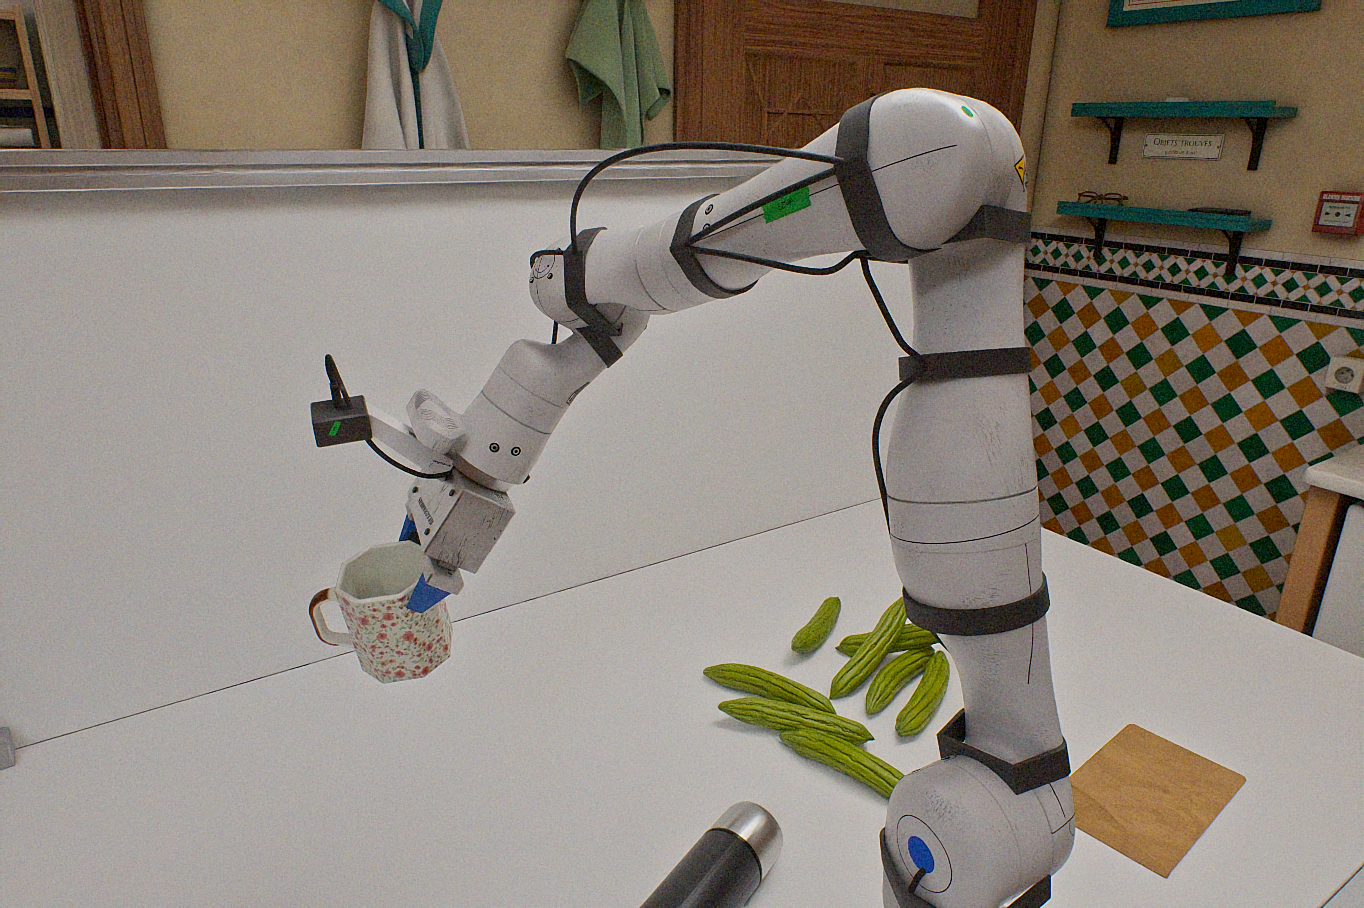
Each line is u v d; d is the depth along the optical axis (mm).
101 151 952
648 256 663
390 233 1181
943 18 2261
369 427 715
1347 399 2092
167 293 1058
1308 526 1679
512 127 1721
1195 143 2260
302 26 1476
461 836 981
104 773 1067
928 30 2243
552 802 1033
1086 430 2655
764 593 1502
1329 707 1226
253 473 1171
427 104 1502
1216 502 2381
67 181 943
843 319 1687
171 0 1369
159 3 1361
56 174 943
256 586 1215
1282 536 2261
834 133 532
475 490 742
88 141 1528
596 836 984
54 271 991
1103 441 2617
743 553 1642
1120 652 1348
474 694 1225
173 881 918
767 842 905
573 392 764
